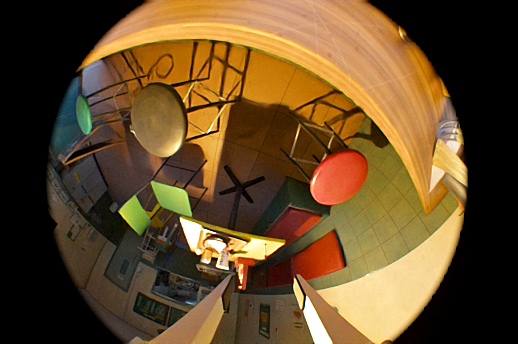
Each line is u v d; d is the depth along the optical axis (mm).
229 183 1360
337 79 63
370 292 341
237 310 2114
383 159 584
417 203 290
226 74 694
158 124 321
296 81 707
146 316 982
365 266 481
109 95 567
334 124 884
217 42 496
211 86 749
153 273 1985
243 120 932
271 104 841
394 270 283
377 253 445
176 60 564
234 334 1512
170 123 324
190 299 7982
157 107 283
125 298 995
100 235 1451
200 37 52
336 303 501
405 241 298
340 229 832
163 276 5075
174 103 289
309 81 693
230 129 983
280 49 56
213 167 1234
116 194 1792
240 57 608
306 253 1047
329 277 706
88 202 977
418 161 77
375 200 599
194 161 1193
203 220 1904
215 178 1324
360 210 705
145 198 1700
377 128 646
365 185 717
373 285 353
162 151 395
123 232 2230
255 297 1678
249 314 1539
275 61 622
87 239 938
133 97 688
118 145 1021
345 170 409
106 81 433
